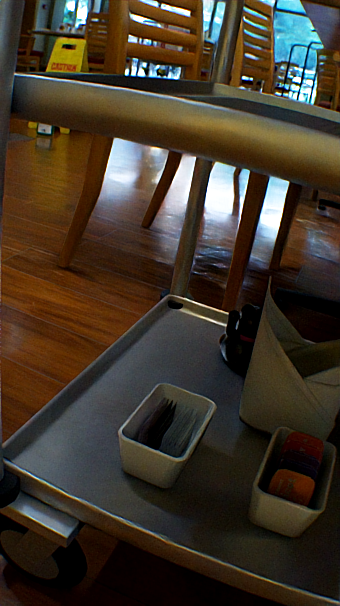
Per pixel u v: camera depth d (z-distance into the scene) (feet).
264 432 1.829
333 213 7.697
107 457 1.599
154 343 2.273
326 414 1.731
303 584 1.248
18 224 4.983
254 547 1.355
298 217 7.033
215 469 1.630
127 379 2.000
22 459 1.516
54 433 1.652
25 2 27.198
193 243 2.491
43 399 2.717
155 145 0.888
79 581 1.609
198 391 2.007
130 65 25.335
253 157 0.822
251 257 5.225
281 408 1.755
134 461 1.492
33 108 0.943
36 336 3.257
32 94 0.932
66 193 6.177
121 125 0.889
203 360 2.215
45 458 1.541
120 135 0.901
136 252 4.813
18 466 1.413
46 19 28.614
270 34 7.552
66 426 1.695
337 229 6.882
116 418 1.780
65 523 1.373
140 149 9.552
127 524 1.305
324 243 6.157
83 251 4.627
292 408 1.741
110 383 1.957
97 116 0.899
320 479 1.515
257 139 0.808
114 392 1.912
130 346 2.216
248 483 1.592
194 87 1.947
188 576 1.868
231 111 0.808
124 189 6.743
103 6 33.434
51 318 3.490
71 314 3.586
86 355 3.169
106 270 4.342
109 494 1.459
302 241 6.050
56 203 5.763
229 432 1.812
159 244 5.102
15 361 2.974
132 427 1.562
